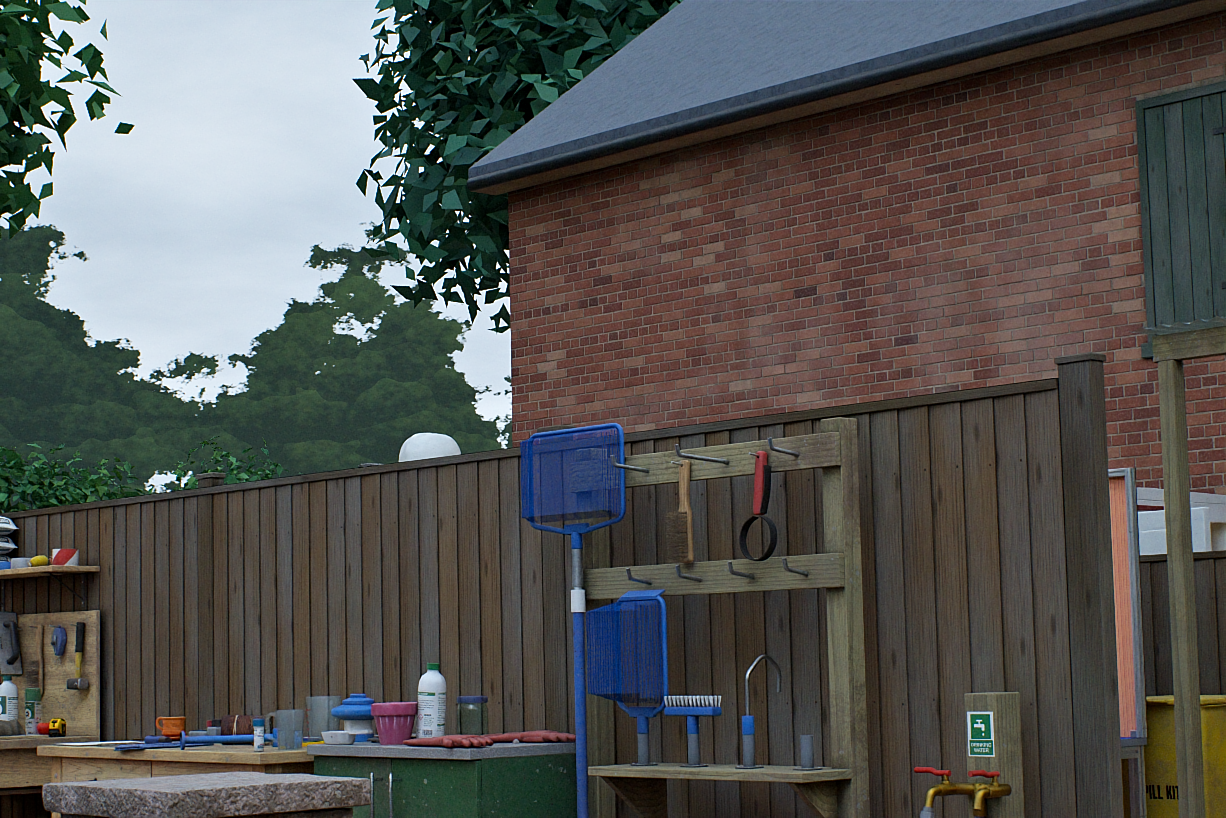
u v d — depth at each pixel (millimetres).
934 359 15218
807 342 16084
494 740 6756
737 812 6329
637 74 18653
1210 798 8552
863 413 6077
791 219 16270
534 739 6661
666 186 17255
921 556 5902
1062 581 5564
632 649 6204
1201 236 13717
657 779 6383
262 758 6872
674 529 6245
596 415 17687
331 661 7800
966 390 5817
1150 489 12395
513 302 18514
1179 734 8018
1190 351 8094
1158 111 13999
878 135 15708
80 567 8925
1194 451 13681
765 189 16479
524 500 6665
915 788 5872
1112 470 8714
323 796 3541
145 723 8670
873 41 15799
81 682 8868
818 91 15664
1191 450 13698
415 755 6540
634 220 17500
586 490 6595
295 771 7004
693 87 17234
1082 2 14124
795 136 16289
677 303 17089
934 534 5878
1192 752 7977
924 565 5892
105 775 7608
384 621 7592
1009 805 5471
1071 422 5573
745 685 6011
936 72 15064
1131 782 8533
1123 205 14169
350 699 7254
